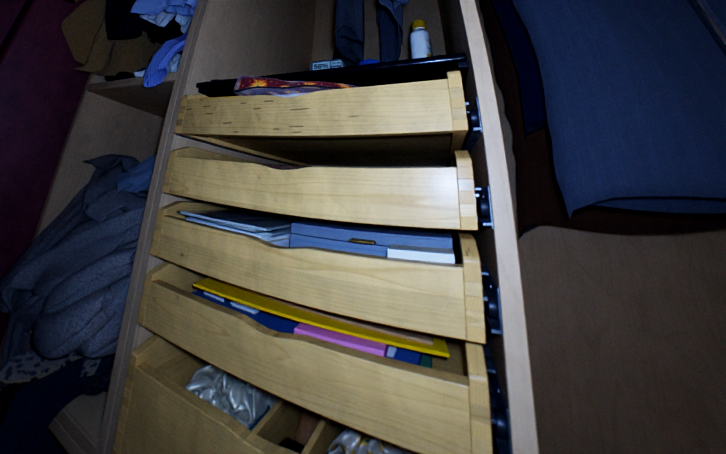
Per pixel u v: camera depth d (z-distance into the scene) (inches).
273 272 11.54
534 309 19.93
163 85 22.59
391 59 29.08
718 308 14.96
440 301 8.66
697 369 14.23
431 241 11.53
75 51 26.40
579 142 11.79
